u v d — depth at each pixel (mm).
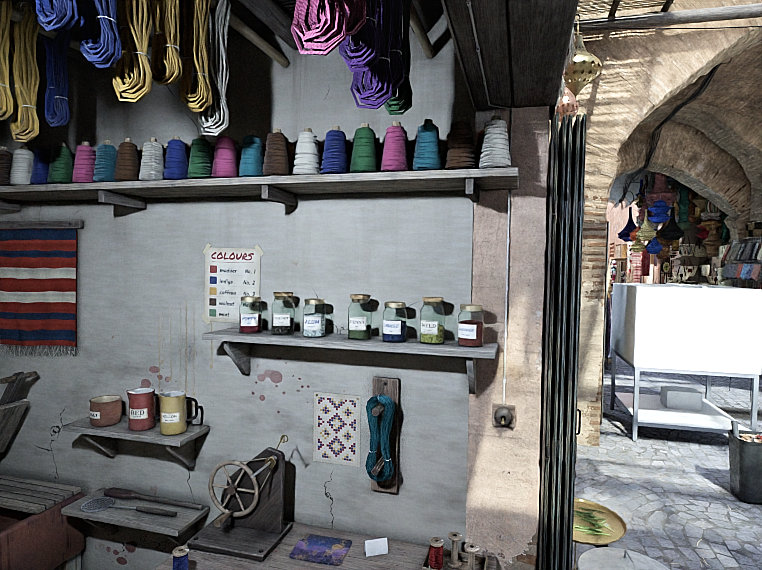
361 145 1574
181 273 2039
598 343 4963
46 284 2217
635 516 3599
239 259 1962
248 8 1565
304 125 1867
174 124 2023
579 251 1690
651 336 5061
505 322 1684
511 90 1560
